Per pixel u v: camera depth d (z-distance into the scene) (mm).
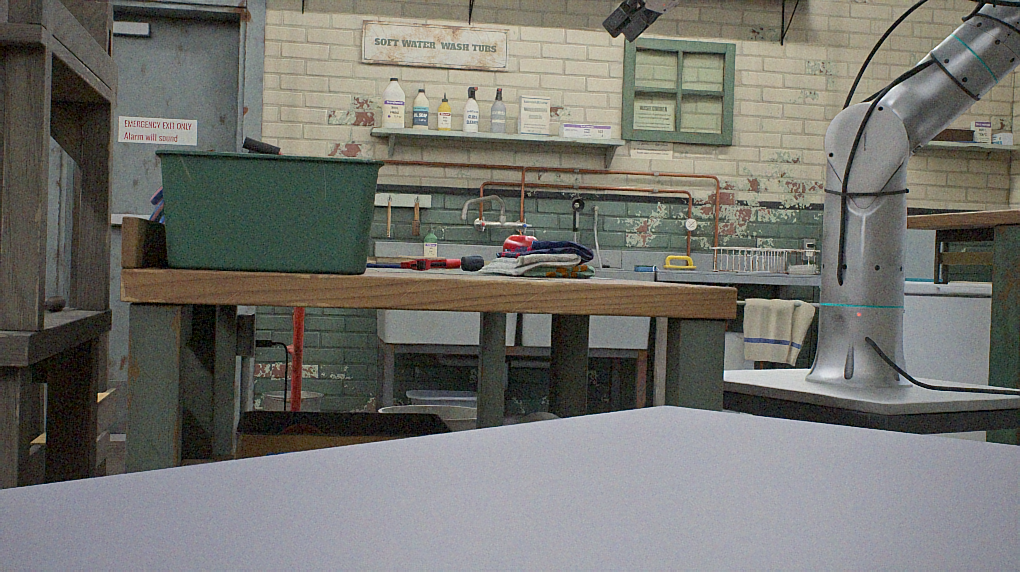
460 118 6042
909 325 5793
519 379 6118
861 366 1883
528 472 728
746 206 6295
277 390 5926
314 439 1838
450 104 6035
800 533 584
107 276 2071
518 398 6123
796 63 6320
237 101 6034
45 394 5734
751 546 553
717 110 6256
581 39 6132
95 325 1963
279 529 554
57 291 5750
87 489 630
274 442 1828
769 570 509
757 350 5586
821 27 6339
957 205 6481
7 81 1495
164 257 1794
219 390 3081
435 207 6033
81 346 2039
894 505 663
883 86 6398
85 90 1898
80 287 2051
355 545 528
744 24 6272
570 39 6123
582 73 6138
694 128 6241
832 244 1919
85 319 1864
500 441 850
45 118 1511
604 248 6178
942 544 571
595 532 570
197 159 1488
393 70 5986
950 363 5831
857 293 1890
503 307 1539
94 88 1879
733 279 5618
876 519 624
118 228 5984
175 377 1486
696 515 618
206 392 2206
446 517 592
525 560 512
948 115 1939
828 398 1742
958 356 5837
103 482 651
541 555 522
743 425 985
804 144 6335
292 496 631
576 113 6139
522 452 804
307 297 1499
